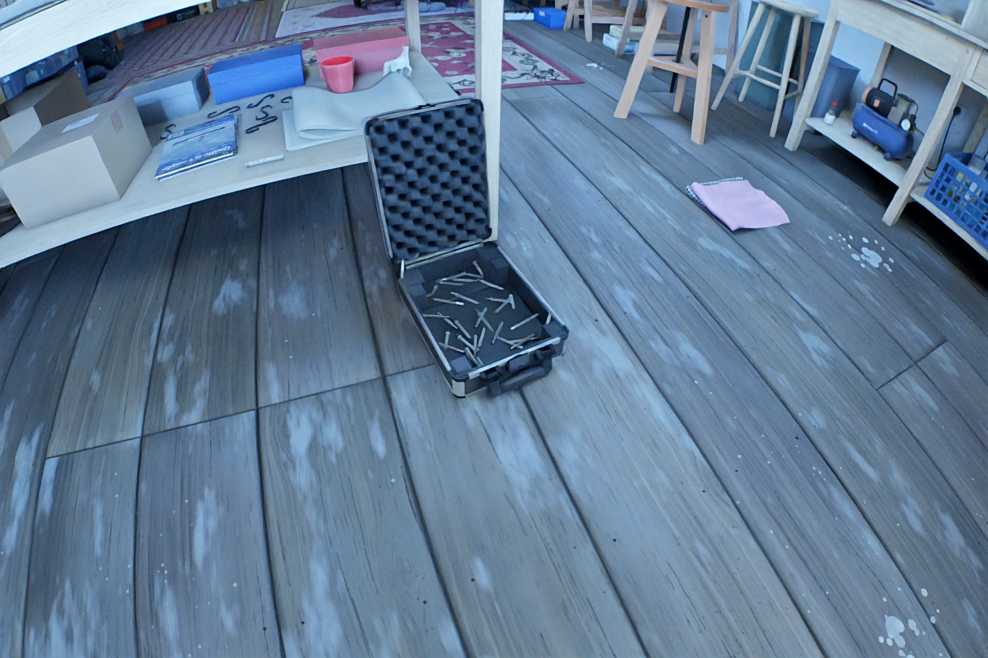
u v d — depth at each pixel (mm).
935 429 847
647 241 1292
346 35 1433
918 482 757
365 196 1409
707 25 1494
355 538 704
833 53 1944
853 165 1831
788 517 733
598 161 1611
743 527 726
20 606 495
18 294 1068
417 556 690
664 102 2115
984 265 1362
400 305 1081
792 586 643
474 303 1082
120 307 1045
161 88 1154
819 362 992
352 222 1311
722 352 1009
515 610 636
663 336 1039
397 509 745
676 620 621
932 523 688
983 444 807
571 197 1431
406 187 973
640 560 693
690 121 1968
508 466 812
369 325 1037
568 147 1679
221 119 1138
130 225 1315
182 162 958
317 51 1300
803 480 784
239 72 1238
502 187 1456
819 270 1240
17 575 532
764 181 1605
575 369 968
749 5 2338
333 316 1049
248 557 659
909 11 1068
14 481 663
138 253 1208
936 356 1010
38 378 858
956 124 1443
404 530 720
